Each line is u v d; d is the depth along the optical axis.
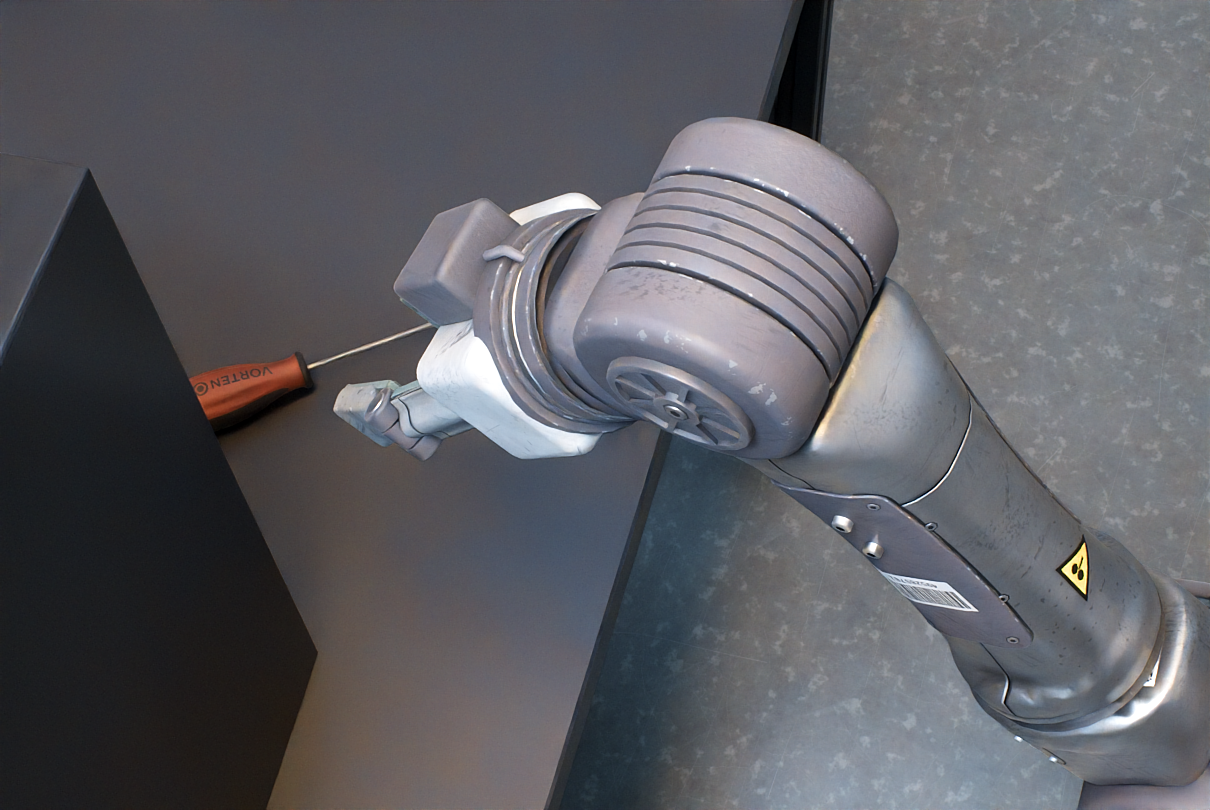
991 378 1.723
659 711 1.573
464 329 0.560
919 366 0.498
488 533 0.809
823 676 1.583
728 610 1.617
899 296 0.499
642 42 0.945
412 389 0.612
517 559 0.802
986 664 0.598
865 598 1.618
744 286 0.450
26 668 0.504
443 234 0.560
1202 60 1.902
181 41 0.957
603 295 0.464
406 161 0.913
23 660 0.501
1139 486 1.662
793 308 0.453
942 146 1.860
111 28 0.963
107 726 0.568
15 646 0.495
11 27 0.966
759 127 0.465
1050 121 1.870
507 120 0.923
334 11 0.963
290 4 0.967
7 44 0.961
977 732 1.553
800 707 1.570
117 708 0.574
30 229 0.477
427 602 0.794
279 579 0.711
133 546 0.563
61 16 0.969
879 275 0.479
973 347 1.741
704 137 0.472
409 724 0.766
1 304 0.466
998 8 1.947
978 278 1.779
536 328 0.521
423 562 0.803
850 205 0.463
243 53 0.952
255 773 0.726
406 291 0.565
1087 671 0.580
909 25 1.940
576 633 0.784
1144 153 1.846
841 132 1.874
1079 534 0.568
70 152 0.924
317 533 0.812
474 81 0.936
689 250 0.456
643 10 0.956
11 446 0.472
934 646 1.593
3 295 0.467
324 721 0.769
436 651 0.782
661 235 0.461
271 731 0.737
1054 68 1.904
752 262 0.452
